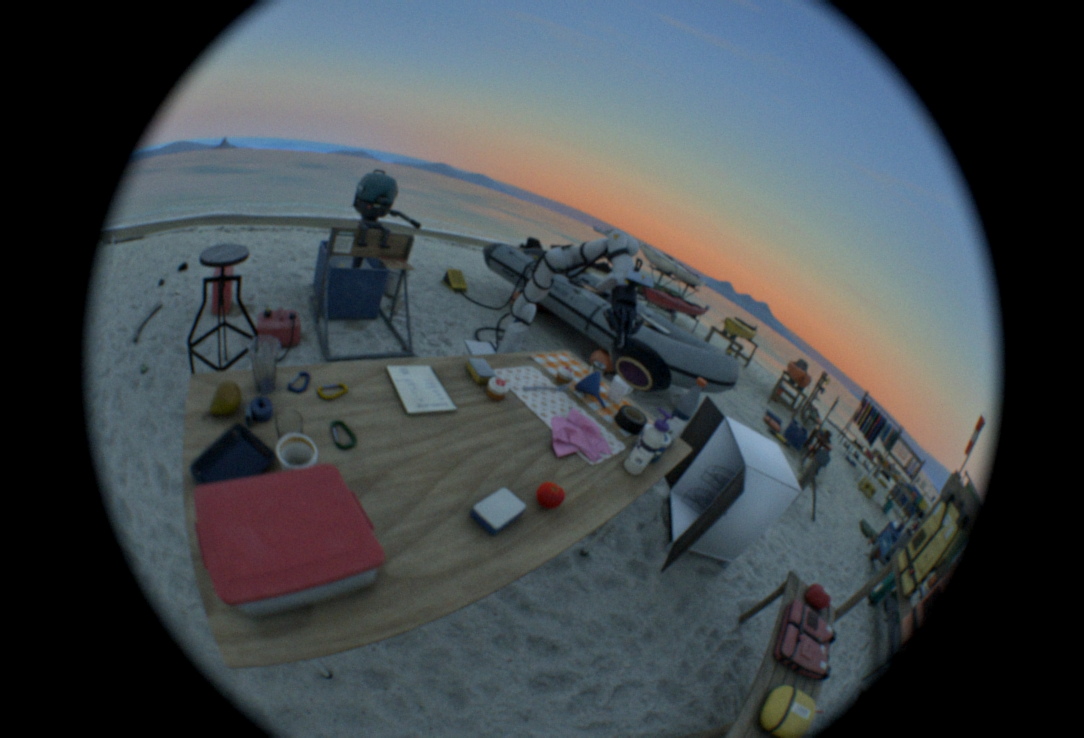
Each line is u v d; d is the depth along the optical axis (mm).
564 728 636
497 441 906
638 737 594
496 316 3968
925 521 563
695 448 2096
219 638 139
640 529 1845
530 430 1008
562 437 1011
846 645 888
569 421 1120
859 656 699
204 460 374
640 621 1231
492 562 573
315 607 322
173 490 629
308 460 527
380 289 2647
